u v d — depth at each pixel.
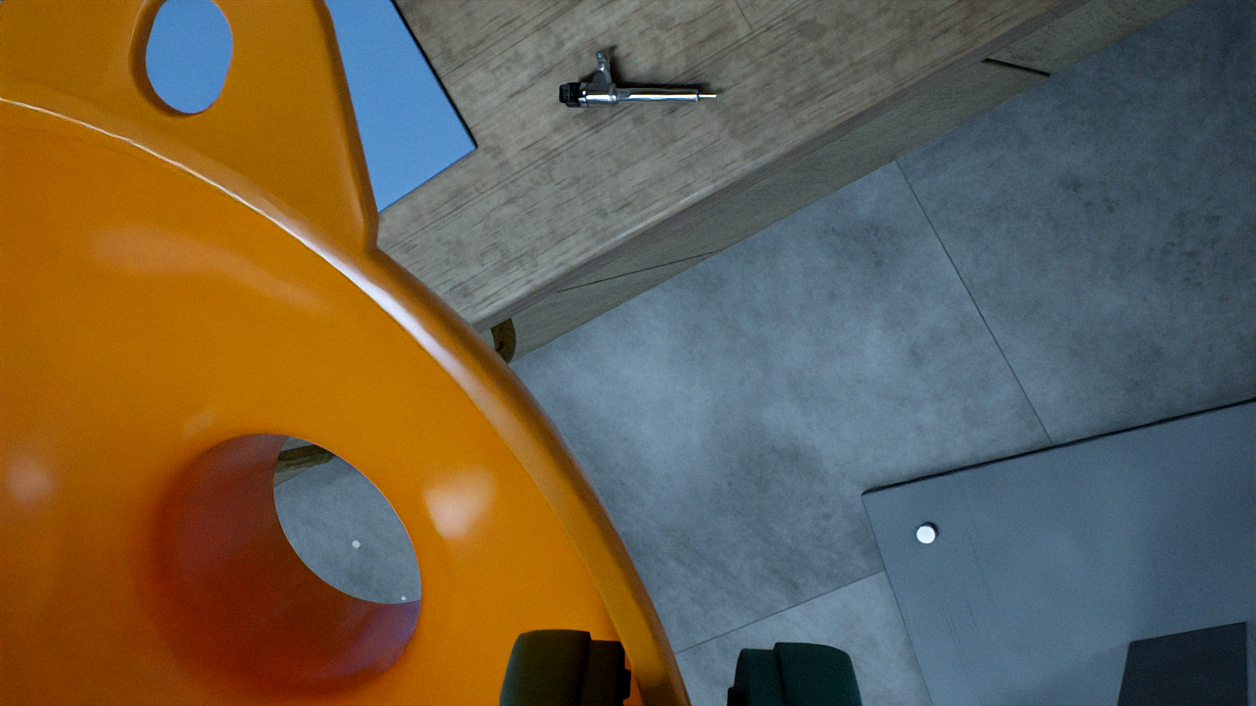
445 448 0.172
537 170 0.488
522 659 0.135
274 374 0.182
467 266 0.504
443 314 0.116
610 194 0.480
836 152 0.918
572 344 1.490
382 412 0.176
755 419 1.426
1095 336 1.292
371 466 0.186
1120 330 1.283
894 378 1.367
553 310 1.045
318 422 0.186
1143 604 1.298
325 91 0.113
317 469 1.635
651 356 1.458
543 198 0.489
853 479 1.397
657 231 0.497
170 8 0.533
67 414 0.192
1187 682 1.167
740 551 1.453
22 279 0.176
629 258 0.946
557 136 0.484
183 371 0.186
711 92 0.461
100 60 0.118
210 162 0.117
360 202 0.114
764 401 1.420
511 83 0.487
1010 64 0.939
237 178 0.117
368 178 0.115
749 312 1.412
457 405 0.163
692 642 1.489
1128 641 1.307
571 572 0.161
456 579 0.183
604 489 1.501
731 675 1.478
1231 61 1.217
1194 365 1.264
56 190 0.159
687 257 1.147
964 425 1.349
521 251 0.495
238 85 0.115
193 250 0.166
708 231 1.022
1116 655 1.313
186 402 0.191
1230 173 1.230
